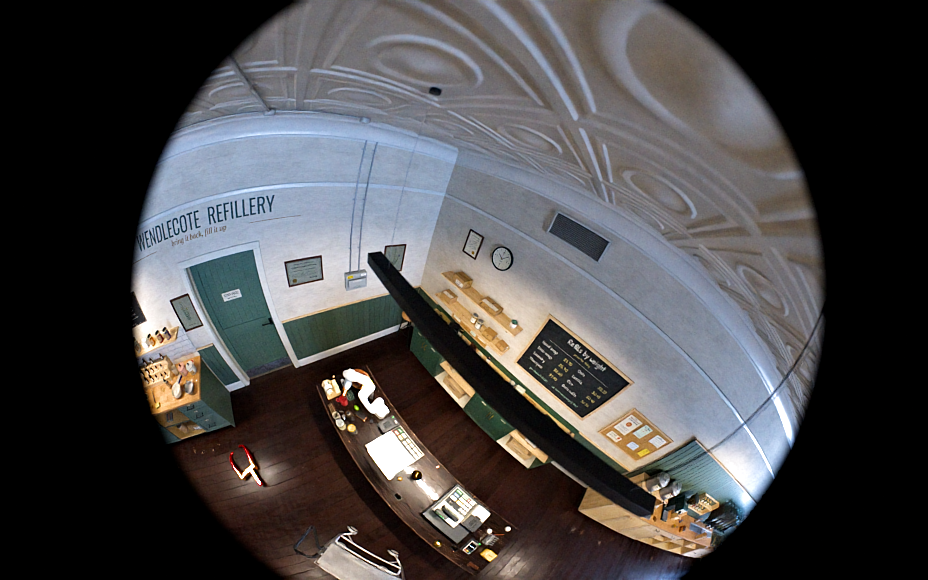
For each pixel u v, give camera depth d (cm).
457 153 215.4
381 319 316.6
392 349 328.9
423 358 309.8
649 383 141.4
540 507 171.7
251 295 130.6
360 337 300.0
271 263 133.0
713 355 93.8
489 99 42.2
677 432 115.8
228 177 55.1
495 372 54.7
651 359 139.1
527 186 181.1
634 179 51.4
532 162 125.4
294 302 176.6
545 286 199.4
